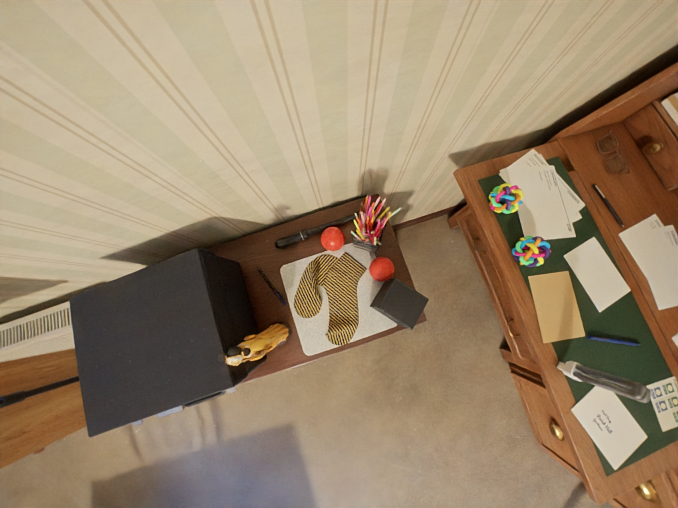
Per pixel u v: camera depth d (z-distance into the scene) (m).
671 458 0.414
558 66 0.379
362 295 0.608
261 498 1.031
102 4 0.151
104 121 0.230
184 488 1.039
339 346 0.587
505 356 1.123
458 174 0.540
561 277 0.487
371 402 1.118
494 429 1.085
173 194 0.390
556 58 0.358
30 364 0.831
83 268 0.519
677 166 0.497
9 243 0.347
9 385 0.756
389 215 0.473
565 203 0.519
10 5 0.135
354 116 0.360
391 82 0.315
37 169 0.250
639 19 0.322
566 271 0.489
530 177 0.533
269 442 1.082
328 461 1.065
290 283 0.615
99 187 0.312
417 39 0.262
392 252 0.634
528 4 0.254
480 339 1.173
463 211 1.113
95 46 0.171
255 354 0.393
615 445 0.419
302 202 0.604
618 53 0.388
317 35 0.225
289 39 0.220
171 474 1.051
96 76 0.191
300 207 0.630
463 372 1.142
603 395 0.438
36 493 1.027
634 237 0.503
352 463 1.062
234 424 1.099
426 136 0.482
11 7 0.135
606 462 0.414
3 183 0.249
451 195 1.001
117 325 0.415
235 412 1.110
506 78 0.373
